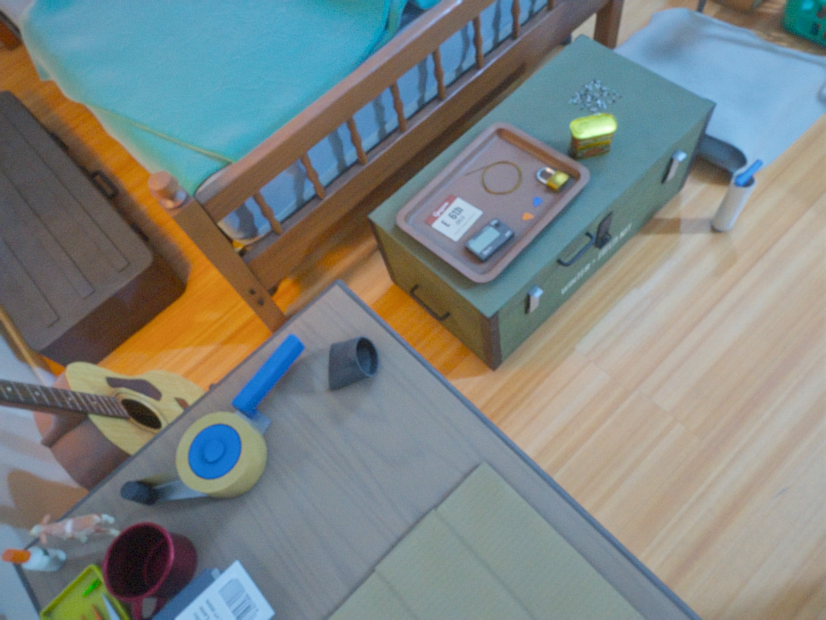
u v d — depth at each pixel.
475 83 1.677
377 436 0.830
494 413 1.577
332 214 1.602
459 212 1.449
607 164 1.449
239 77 1.523
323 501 0.802
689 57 1.770
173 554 0.724
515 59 1.738
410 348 0.883
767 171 1.770
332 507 0.797
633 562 0.715
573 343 1.629
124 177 2.171
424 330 1.715
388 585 0.738
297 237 1.562
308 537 0.785
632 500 1.433
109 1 1.751
